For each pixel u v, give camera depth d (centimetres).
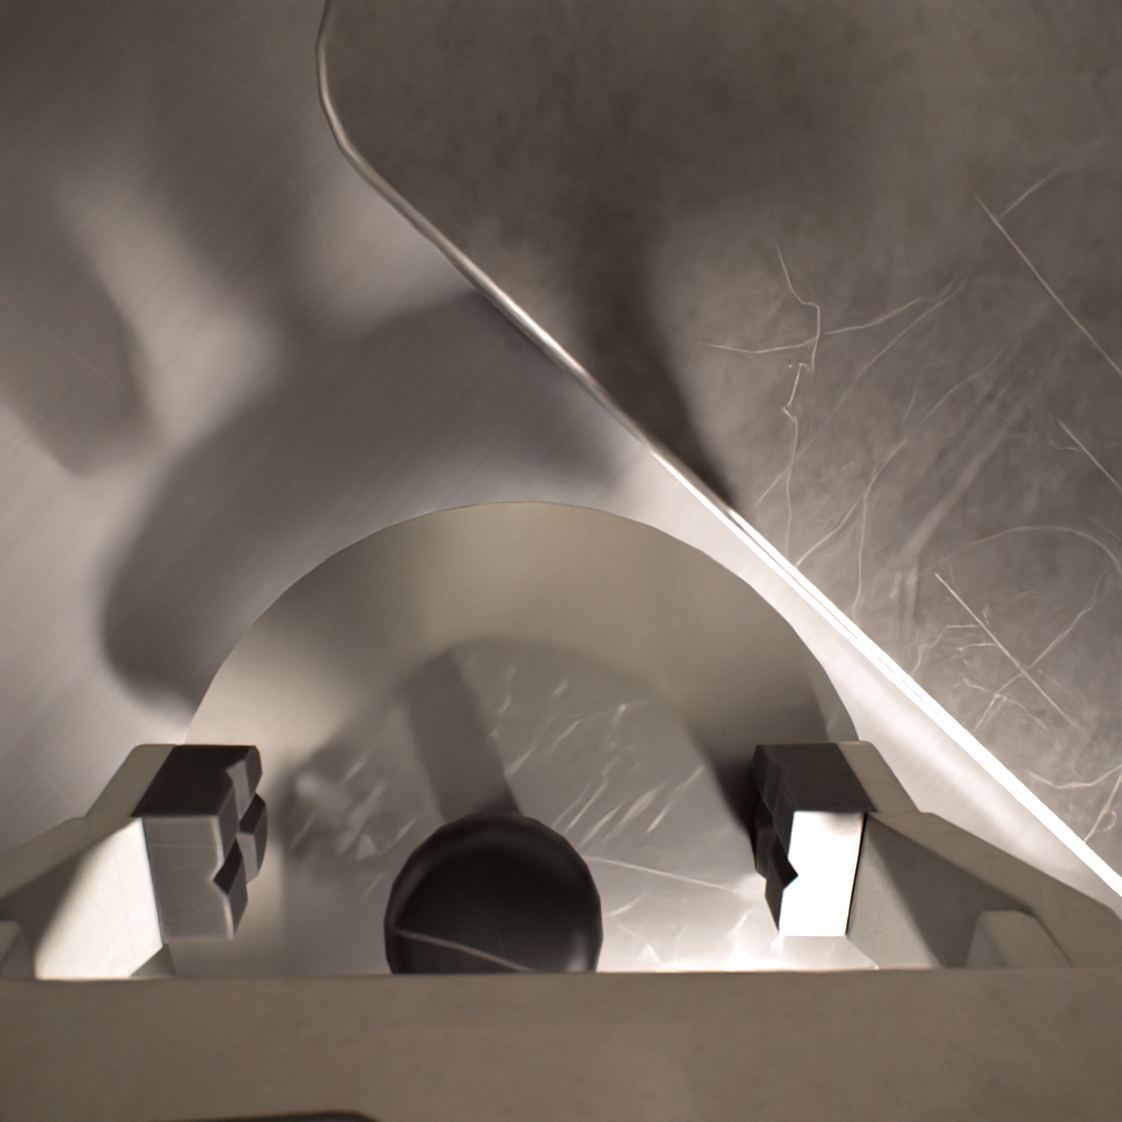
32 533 14.7
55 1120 5.7
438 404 15.5
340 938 12.0
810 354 14.3
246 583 15.5
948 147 14.1
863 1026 6.5
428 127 12.6
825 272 14.1
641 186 13.3
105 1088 5.9
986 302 14.7
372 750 12.2
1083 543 15.9
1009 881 9.1
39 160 13.7
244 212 14.4
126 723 15.5
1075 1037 6.4
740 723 12.3
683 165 13.4
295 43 14.1
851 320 14.3
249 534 15.3
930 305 14.6
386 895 11.9
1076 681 16.4
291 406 15.1
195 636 15.5
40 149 13.7
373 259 14.9
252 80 14.1
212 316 14.6
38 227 13.9
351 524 15.6
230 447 15.0
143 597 15.2
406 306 15.1
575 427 16.1
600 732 12.0
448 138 12.7
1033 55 14.1
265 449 15.1
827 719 12.7
